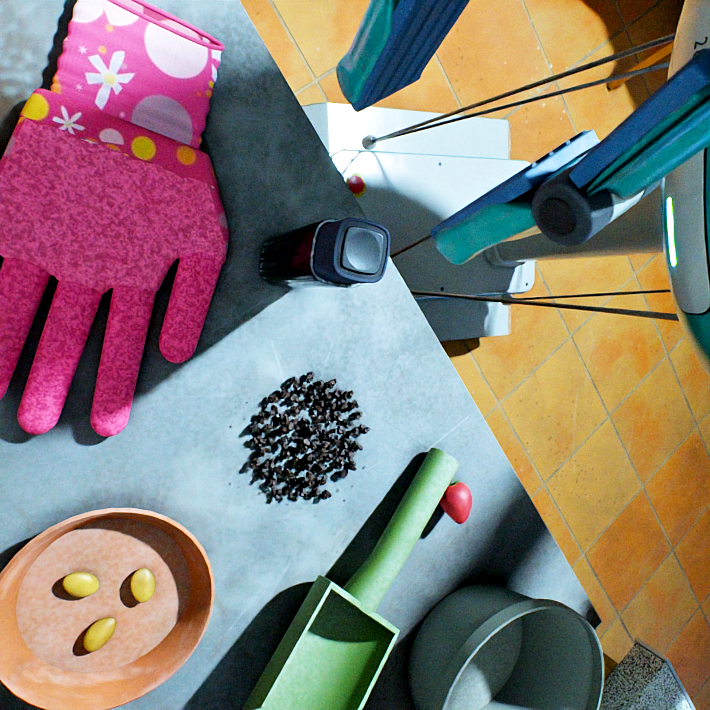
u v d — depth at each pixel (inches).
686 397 72.65
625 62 61.46
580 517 66.76
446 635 14.48
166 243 11.22
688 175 16.30
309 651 13.82
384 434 14.56
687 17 16.43
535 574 17.50
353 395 14.05
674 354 70.65
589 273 62.81
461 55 52.59
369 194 40.82
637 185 3.96
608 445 67.40
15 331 10.35
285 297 12.99
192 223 11.37
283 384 13.22
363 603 13.11
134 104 10.82
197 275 11.56
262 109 12.27
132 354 11.25
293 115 12.58
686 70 2.98
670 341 70.04
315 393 13.60
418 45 5.12
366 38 5.01
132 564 12.07
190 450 12.47
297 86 46.35
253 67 12.09
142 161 10.85
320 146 12.93
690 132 3.37
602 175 3.80
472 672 16.64
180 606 12.63
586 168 3.87
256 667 13.78
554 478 64.17
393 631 13.58
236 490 13.03
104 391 11.12
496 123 47.80
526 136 56.90
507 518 16.73
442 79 52.03
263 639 13.77
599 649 15.13
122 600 12.07
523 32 55.26
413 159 42.01
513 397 60.18
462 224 5.40
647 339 68.18
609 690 18.63
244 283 12.55
